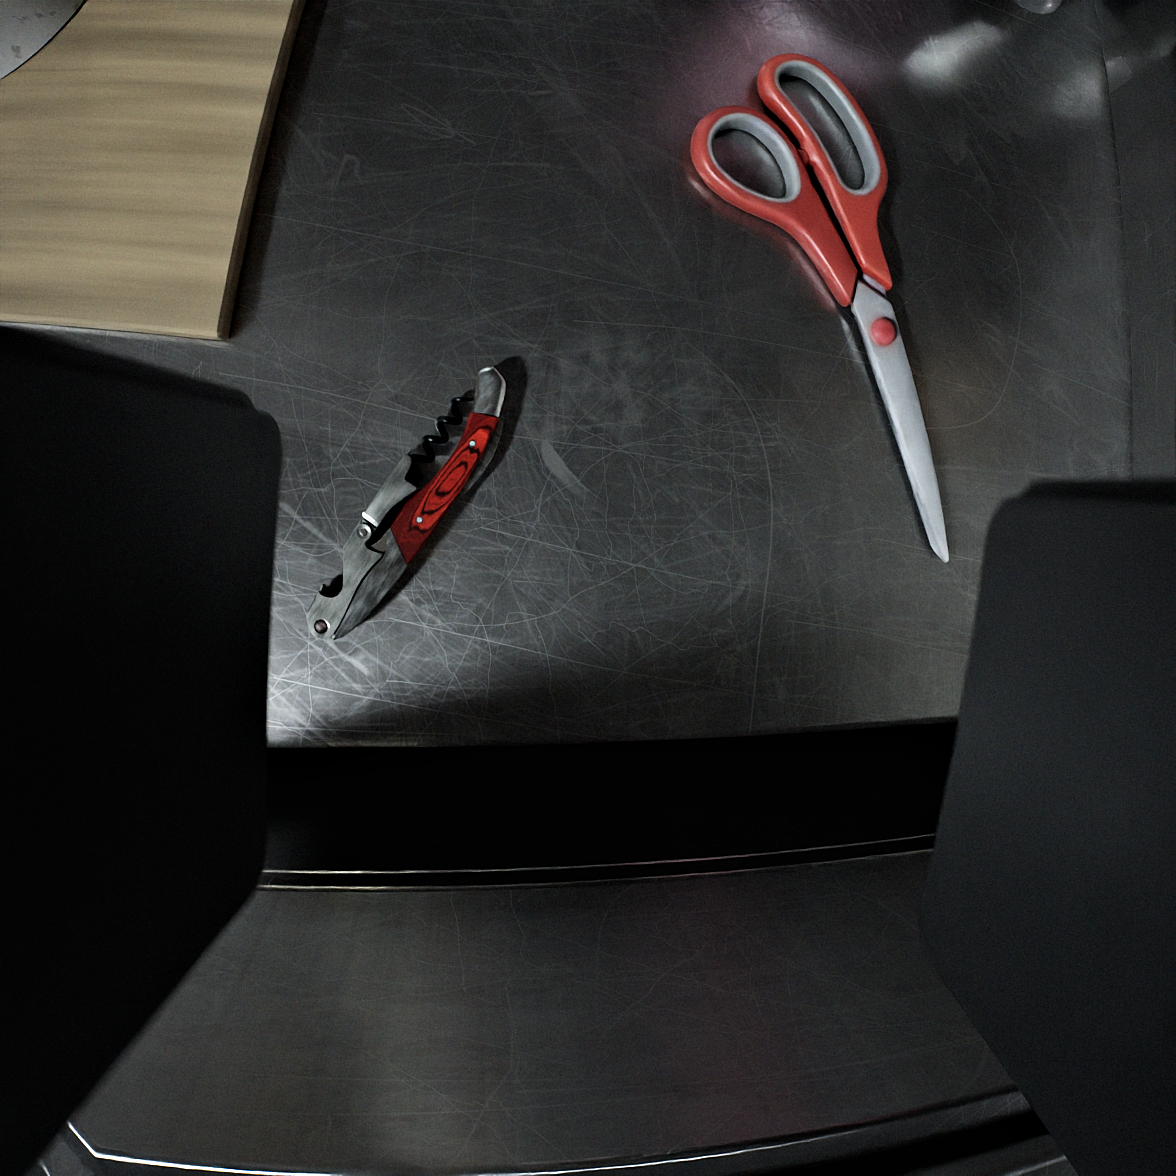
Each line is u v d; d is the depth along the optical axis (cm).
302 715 30.2
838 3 29.6
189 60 25.6
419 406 29.5
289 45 26.6
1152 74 28.3
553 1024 19.6
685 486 31.1
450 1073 17.4
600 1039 18.9
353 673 30.3
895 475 32.1
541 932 24.3
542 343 29.8
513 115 28.7
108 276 26.3
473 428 28.9
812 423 31.5
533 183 29.1
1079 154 31.7
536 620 30.9
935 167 30.9
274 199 27.9
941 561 32.8
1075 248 32.2
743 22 29.3
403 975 21.6
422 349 29.3
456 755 41.3
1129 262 32.2
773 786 36.8
